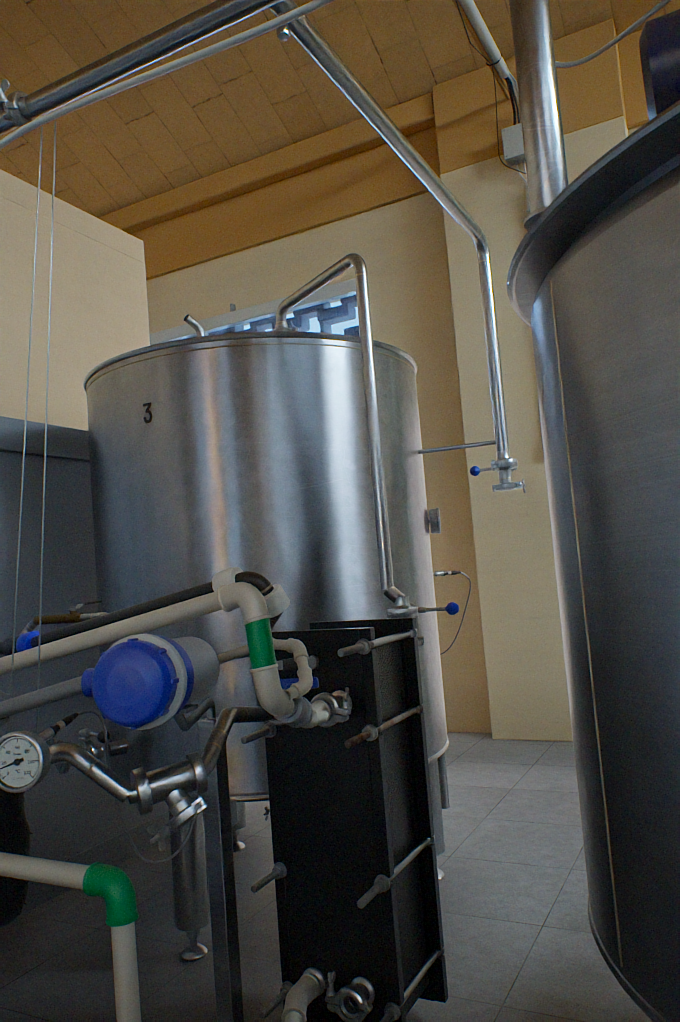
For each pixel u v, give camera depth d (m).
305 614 1.999
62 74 4.832
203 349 2.044
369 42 4.412
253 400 2.029
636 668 0.822
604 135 4.079
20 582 2.526
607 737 0.893
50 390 2.727
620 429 0.825
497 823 2.885
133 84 1.263
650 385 0.778
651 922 0.822
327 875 1.570
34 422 2.620
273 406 2.033
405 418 2.297
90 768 1.229
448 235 4.464
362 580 2.075
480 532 4.312
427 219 4.701
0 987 1.958
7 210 2.643
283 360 2.051
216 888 1.556
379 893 1.516
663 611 0.776
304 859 1.595
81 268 2.927
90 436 2.332
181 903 2.021
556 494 1.018
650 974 0.831
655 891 0.812
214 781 1.568
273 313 5.197
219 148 5.167
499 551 4.258
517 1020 1.647
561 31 4.216
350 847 1.548
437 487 4.608
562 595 1.040
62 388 2.778
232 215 5.337
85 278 2.940
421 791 1.722
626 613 0.834
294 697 1.248
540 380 1.065
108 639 1.361
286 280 5.155
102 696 1.151
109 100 4.959
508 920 2.105
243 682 1.968
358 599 2.061
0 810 1.442
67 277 2.858
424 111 4.584
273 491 2.013
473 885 2.350
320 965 1.570
